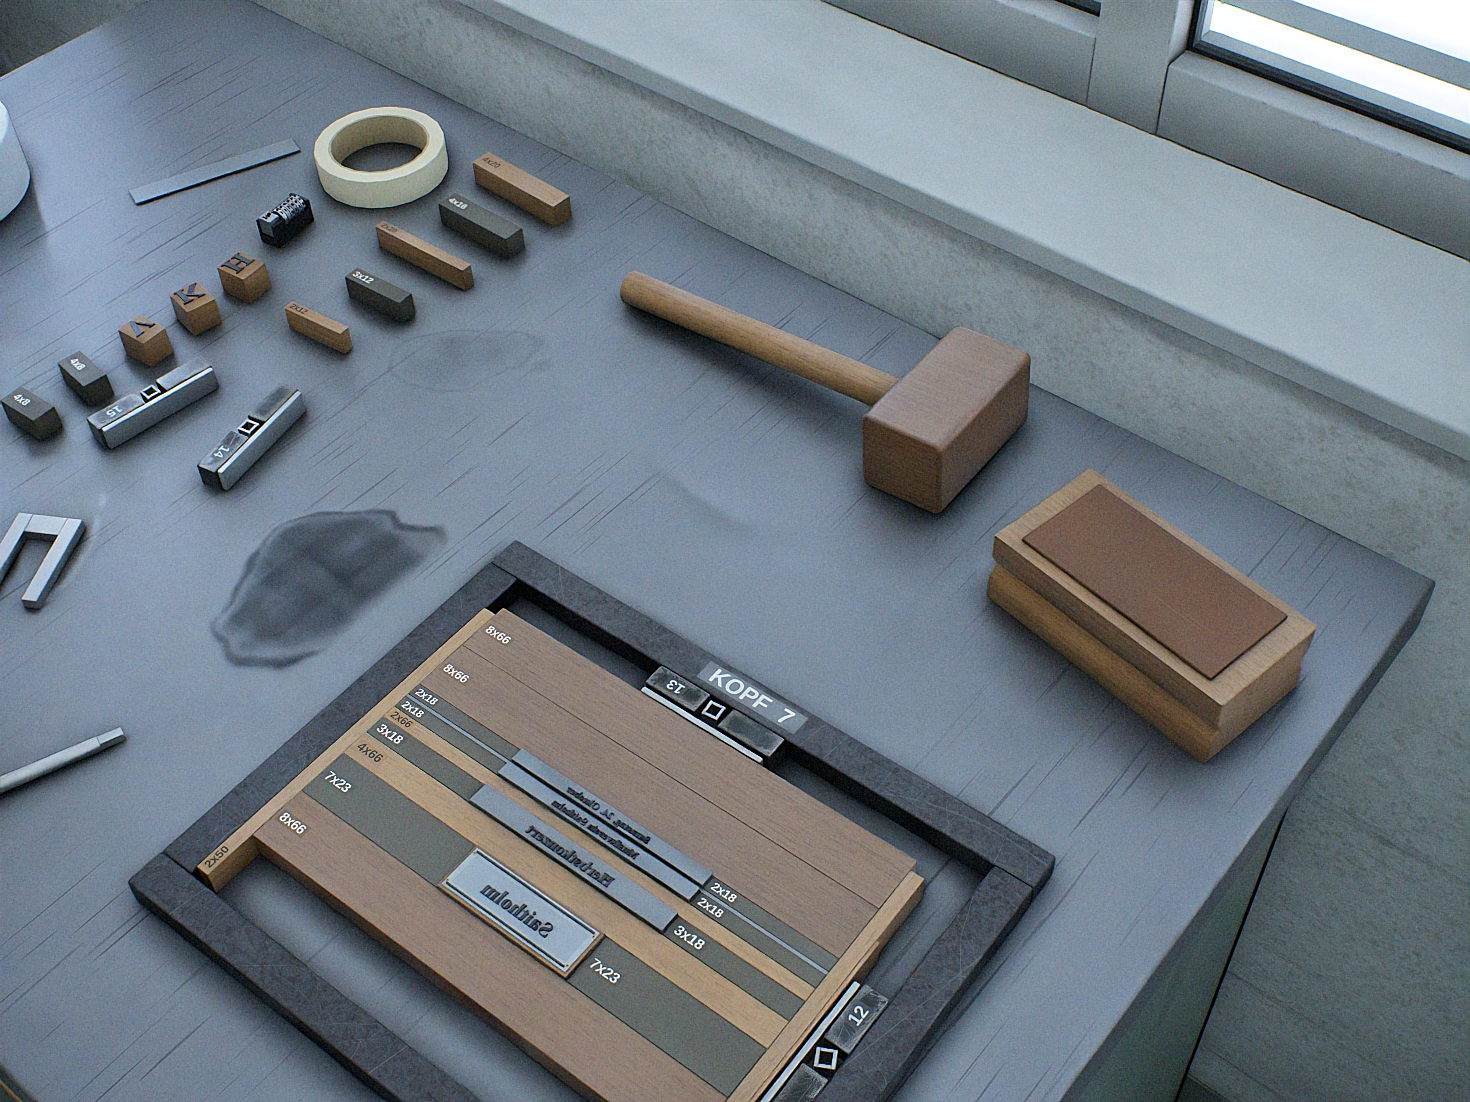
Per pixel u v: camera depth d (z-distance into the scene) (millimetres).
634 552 1098
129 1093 862
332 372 1221
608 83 1409
